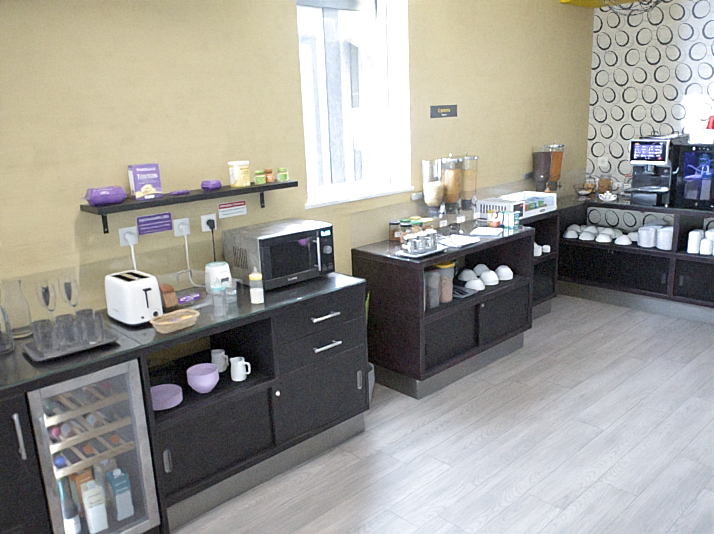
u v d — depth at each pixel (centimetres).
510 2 472.5
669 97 528.4
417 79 415.5
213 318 274.3
